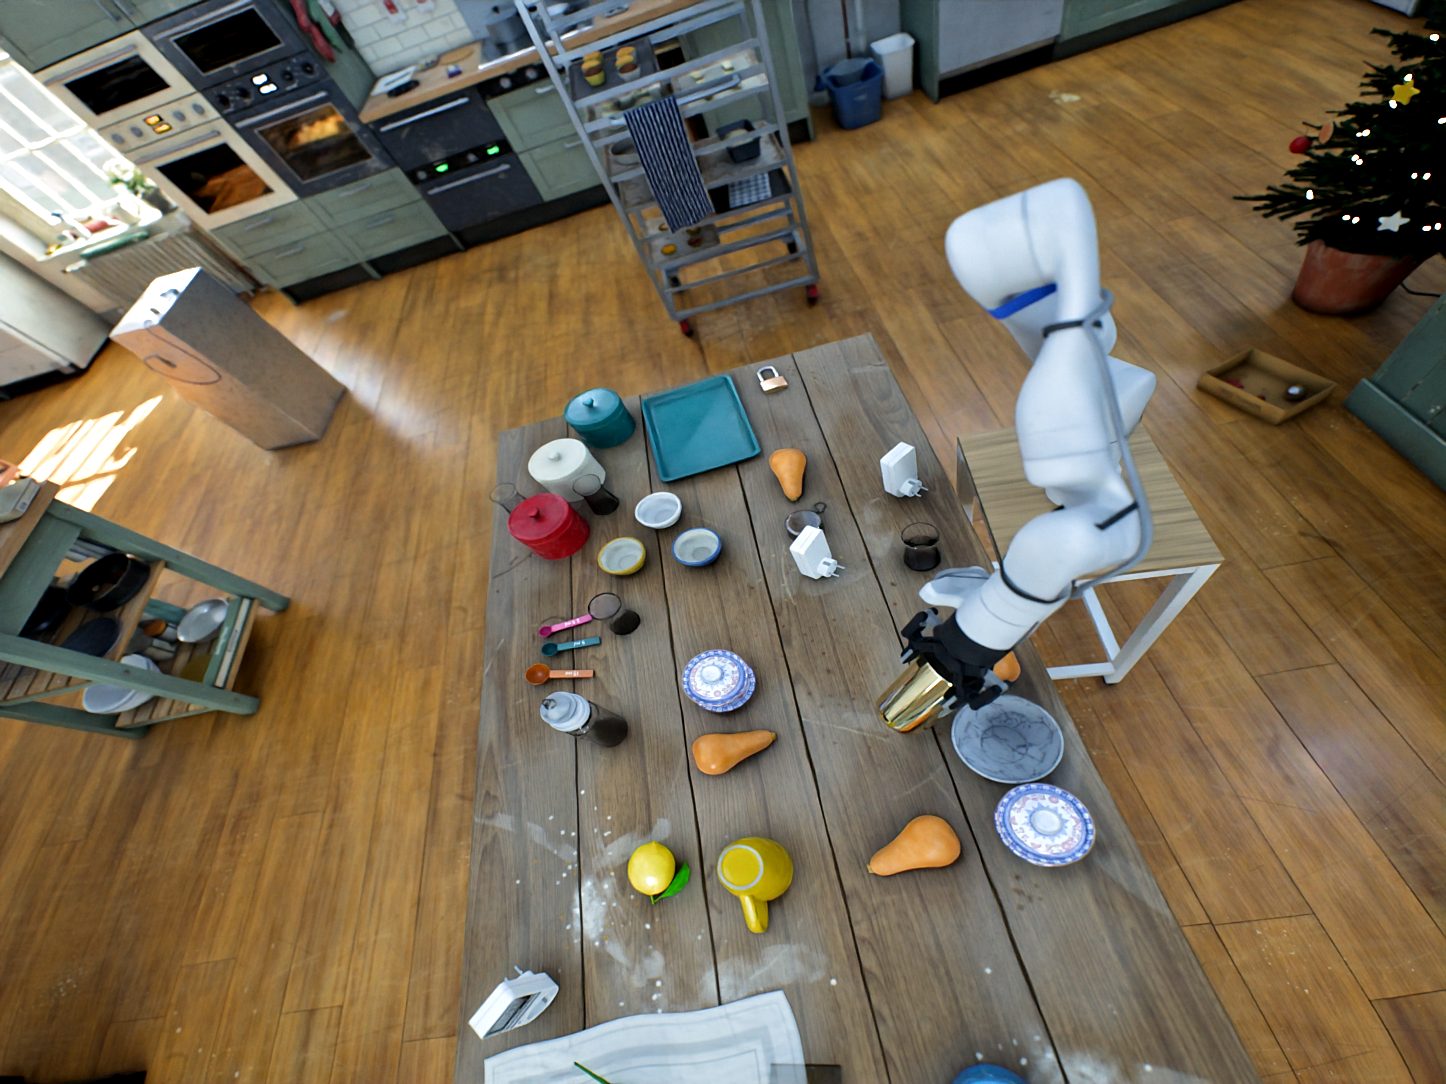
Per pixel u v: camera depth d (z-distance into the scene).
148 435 3.722
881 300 2.728
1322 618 1.595
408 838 1.879
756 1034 0.790
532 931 0.924
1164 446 1.983
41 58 2.950
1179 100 3.008
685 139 2.076
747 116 3.534
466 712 2.078
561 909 0.931
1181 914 1.343
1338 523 1.717
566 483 1.346
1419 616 1.545
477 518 2.591
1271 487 1.821
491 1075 0.836
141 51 2.978
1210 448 1.939
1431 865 1.290
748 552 1.210
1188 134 2.844
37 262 4.271
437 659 2.233
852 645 1.051
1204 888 1.357
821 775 0.947
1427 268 2.113
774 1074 0.764
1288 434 1.900
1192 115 2.916
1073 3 3.257
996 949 0.778
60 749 2.450
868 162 3.410
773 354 2.704
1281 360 1.969
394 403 3.240
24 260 4.250
